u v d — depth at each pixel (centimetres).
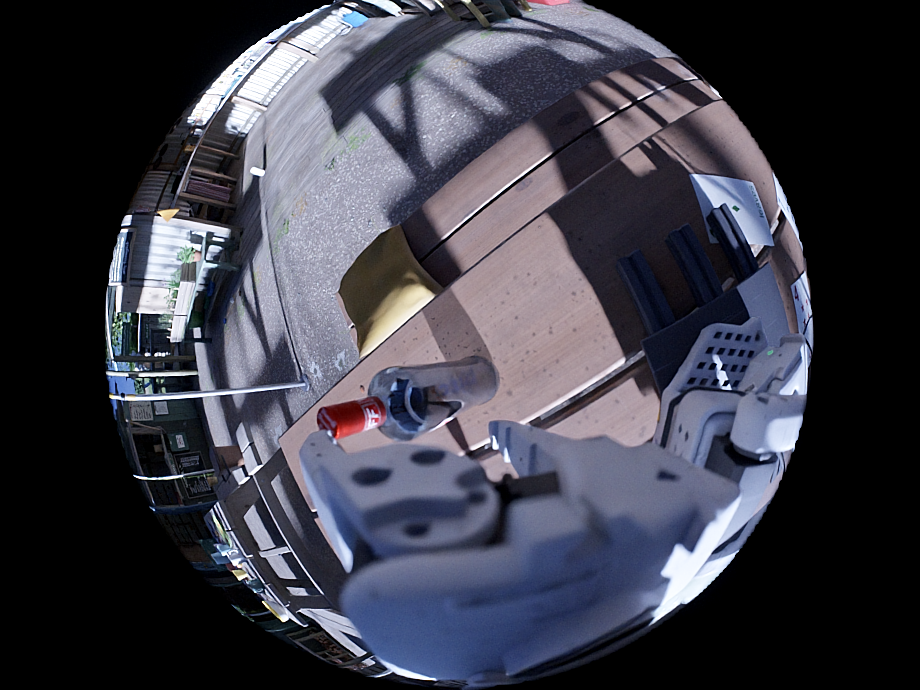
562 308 21.4
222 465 101.4
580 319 20.8
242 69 136.0
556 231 21.6
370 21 169.3
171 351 426.7
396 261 60.2
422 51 123.8
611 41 69.8
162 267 163.2
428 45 122.0
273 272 174.9
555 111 49.0
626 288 18.8
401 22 140.5
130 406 180.2
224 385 229.8
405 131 123.9
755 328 10.8
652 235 18.0
